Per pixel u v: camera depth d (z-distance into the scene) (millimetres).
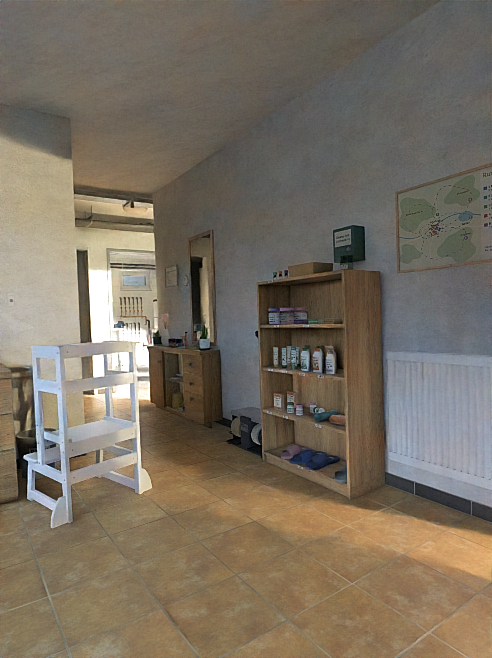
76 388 2191
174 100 2945
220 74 2648
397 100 2304
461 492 2115
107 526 2099
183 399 4411
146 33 2240
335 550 1815
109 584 1632
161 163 4128
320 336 2834
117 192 5005
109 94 2833
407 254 2298
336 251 2587
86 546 1916
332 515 2133
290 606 1473
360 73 2498
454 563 1687
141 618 1438
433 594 1506
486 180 1939
